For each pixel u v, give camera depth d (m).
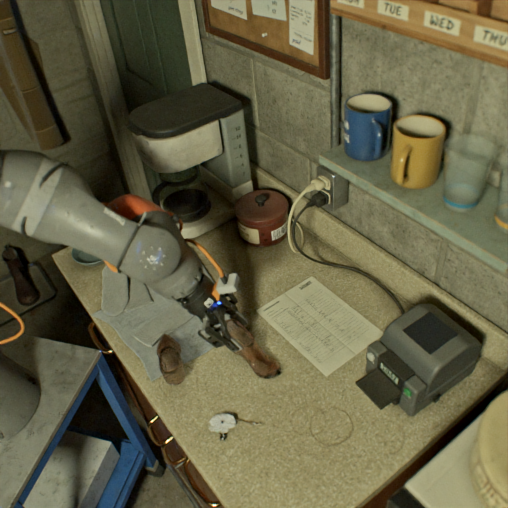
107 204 0.986
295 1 1.006
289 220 1.164
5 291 2.615
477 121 0.817
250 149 1.482
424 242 1.063
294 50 1.085
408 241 1.104
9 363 1.192
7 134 2.350
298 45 1.066
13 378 1.179
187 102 1.270
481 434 0.620
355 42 0.954
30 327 2.420
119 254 0.825
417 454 0.911
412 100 0.910
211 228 1.407
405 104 0.928
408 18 0.767
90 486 1.497
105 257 0.829
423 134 0.862
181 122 1.193
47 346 1.371
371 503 0.950
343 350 1.086
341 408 0.986
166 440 1.241
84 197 0.811
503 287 0.939
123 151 2.498
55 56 2.300
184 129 1.190
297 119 1.226
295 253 1.322
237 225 1.426
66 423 1.230
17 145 2.407
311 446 0.933
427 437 0.924
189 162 1.248
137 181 2.631
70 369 1.308
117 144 2.508
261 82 1.274
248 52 1.257
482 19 0.669
